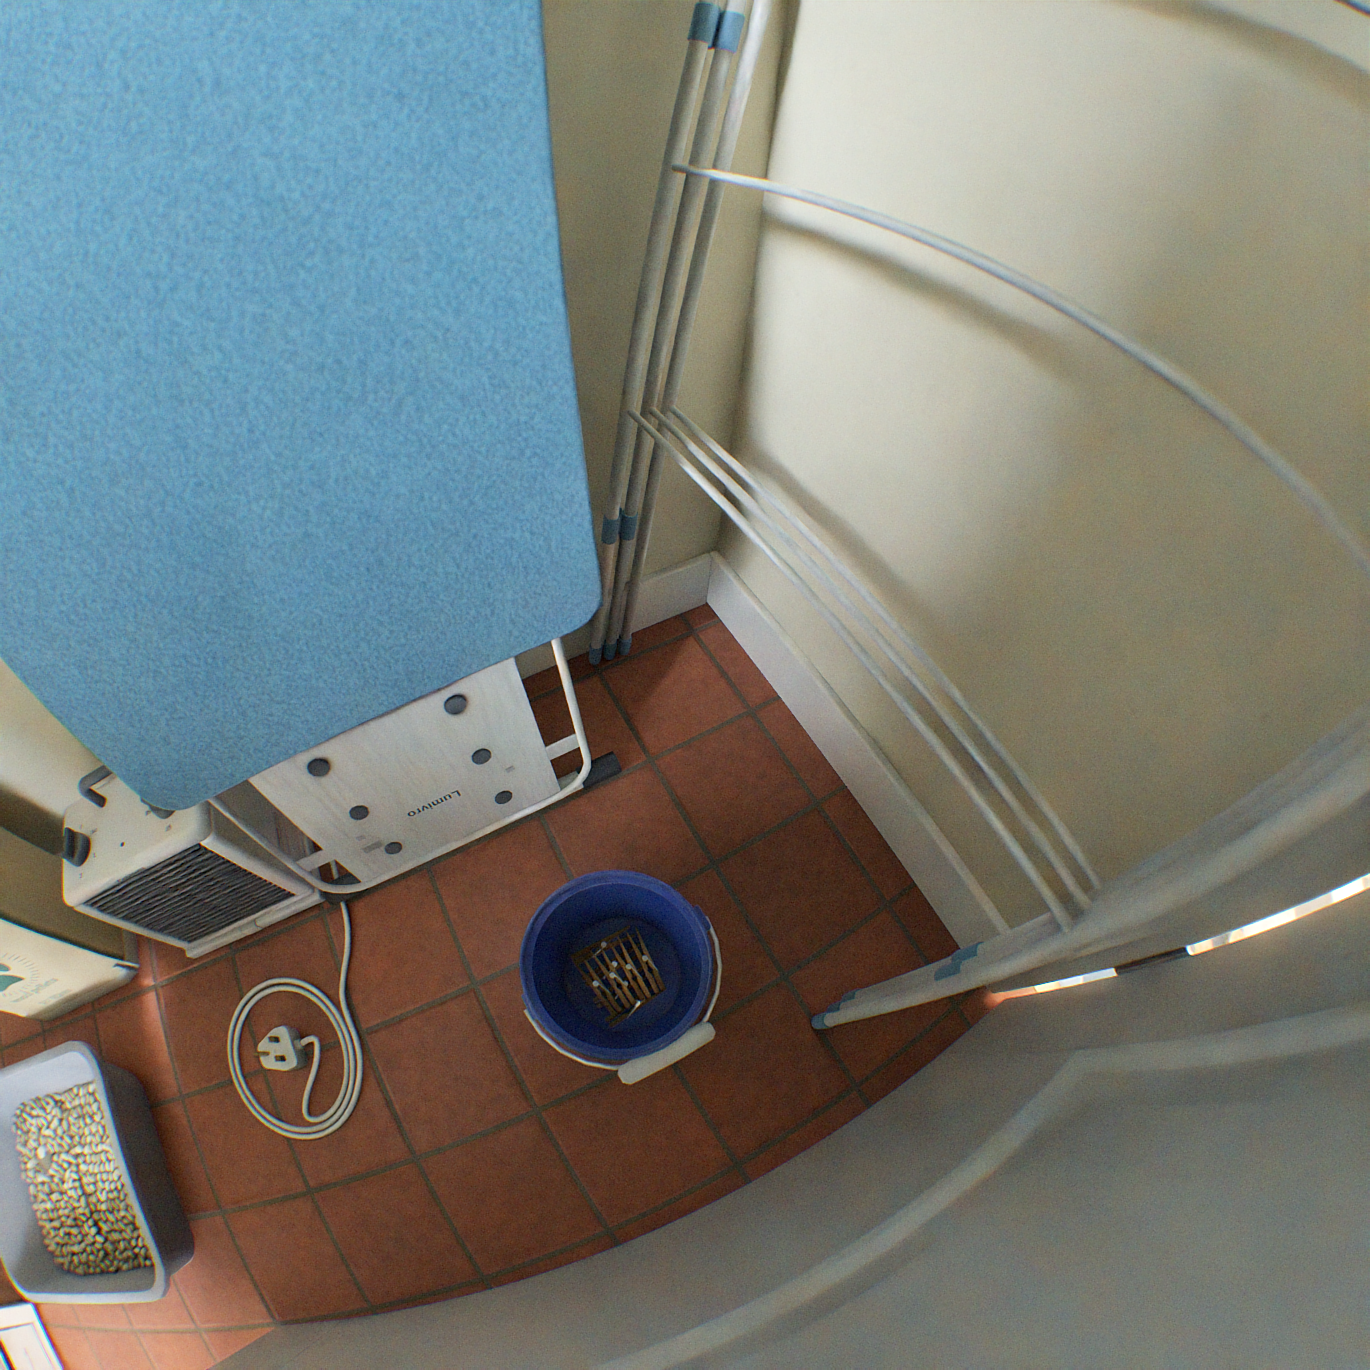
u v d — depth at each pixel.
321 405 0.205
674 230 0.340
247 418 0.187
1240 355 0.149
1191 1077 0.181
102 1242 0.214
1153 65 0.086
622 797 0.652
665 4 0.193
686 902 0.464
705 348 0.487
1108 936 0.209
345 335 0.189
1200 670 0.243
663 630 0.792
